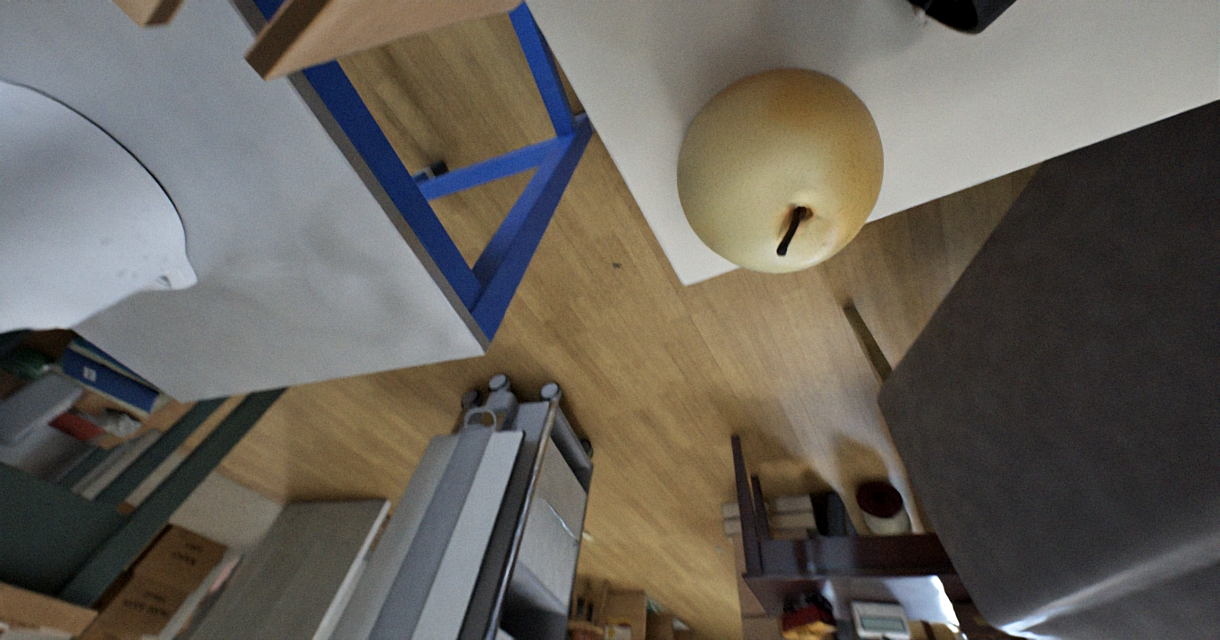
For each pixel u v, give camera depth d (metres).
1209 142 0.407
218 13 0.220
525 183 1.043
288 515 2.644
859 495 1.643
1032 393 0.556
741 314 1.212
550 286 1.246
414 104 0.956
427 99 0.944
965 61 0.174
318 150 0.263
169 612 3.313
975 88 0.180
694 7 0.175
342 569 2.185
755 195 0.142
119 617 3.090
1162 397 0.422
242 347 0.414
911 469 0.779
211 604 3.207
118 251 0.290
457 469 1.204
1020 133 0.188
